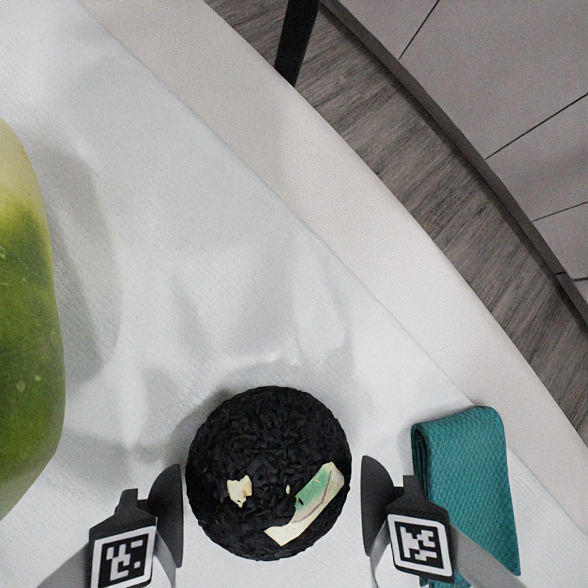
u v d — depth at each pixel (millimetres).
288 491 108
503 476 170
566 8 568
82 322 142
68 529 129
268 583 148
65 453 133
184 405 149
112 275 148
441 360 186
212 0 961
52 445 82
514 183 999
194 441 130
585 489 208
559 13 585
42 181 144
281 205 172
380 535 85
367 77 1070
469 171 1132
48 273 101
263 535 107
